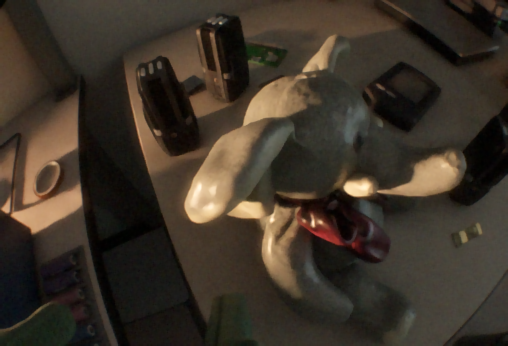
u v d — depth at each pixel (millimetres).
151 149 373
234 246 298
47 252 298
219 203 116
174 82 264
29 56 393
